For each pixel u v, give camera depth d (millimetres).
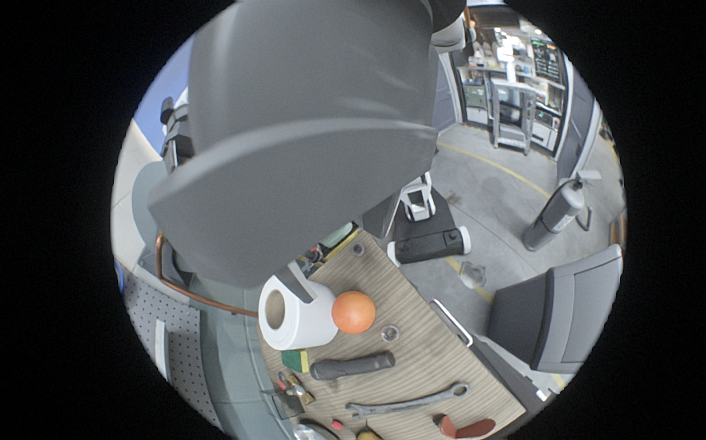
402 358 157
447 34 50
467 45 671
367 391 132
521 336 207
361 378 153
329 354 202
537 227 487
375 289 247
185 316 101
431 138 54
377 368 141
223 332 196
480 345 391
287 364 190
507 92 742
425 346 155
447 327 159
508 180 947
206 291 235
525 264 597
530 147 898
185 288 157
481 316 618
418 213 888
